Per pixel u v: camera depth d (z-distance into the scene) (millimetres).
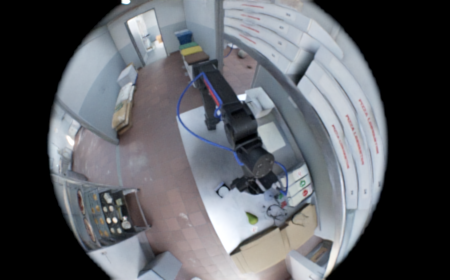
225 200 569
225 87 265
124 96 1657
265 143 675
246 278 797
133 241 767
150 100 1963
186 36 1658
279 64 174
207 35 1135
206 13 719
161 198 1362
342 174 104
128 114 1681
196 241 1150
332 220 284
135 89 2075
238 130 236
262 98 729
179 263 911
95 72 754
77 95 430
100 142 1669
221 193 418
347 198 80
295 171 515
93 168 1437
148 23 2419
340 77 61
